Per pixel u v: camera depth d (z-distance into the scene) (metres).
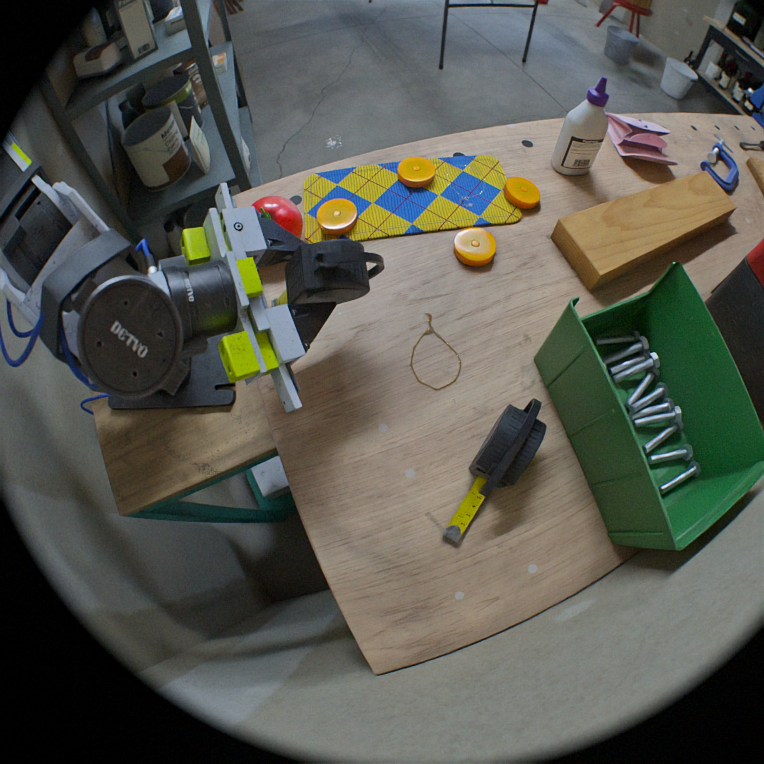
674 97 2.365
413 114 1.946
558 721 0.128
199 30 0.578
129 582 0.439
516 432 0.340
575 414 0.373
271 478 0.945
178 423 0.447
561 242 0.495
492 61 2.276
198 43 0.604
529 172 0.567
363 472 0.381
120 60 0.585
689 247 0.529
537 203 0.533
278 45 2.355
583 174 0.572
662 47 2.833
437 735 0.151
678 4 2.311
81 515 0.408
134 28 0.533
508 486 0.380
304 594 1.015
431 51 2.298
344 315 0.453
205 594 0.664
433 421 0.407
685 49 2.586
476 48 2.357
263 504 1.002
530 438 0.338
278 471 0.955
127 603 0.398
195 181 0.984
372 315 0.454
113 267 0.191
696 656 0.121
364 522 0.359
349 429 0.399
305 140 1.833
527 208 0.528
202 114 1.132
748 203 0.602
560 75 2.269
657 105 2.258
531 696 0.170
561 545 0.353
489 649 0.282
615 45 2.371
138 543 0.533
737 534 0.232
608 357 0.428
